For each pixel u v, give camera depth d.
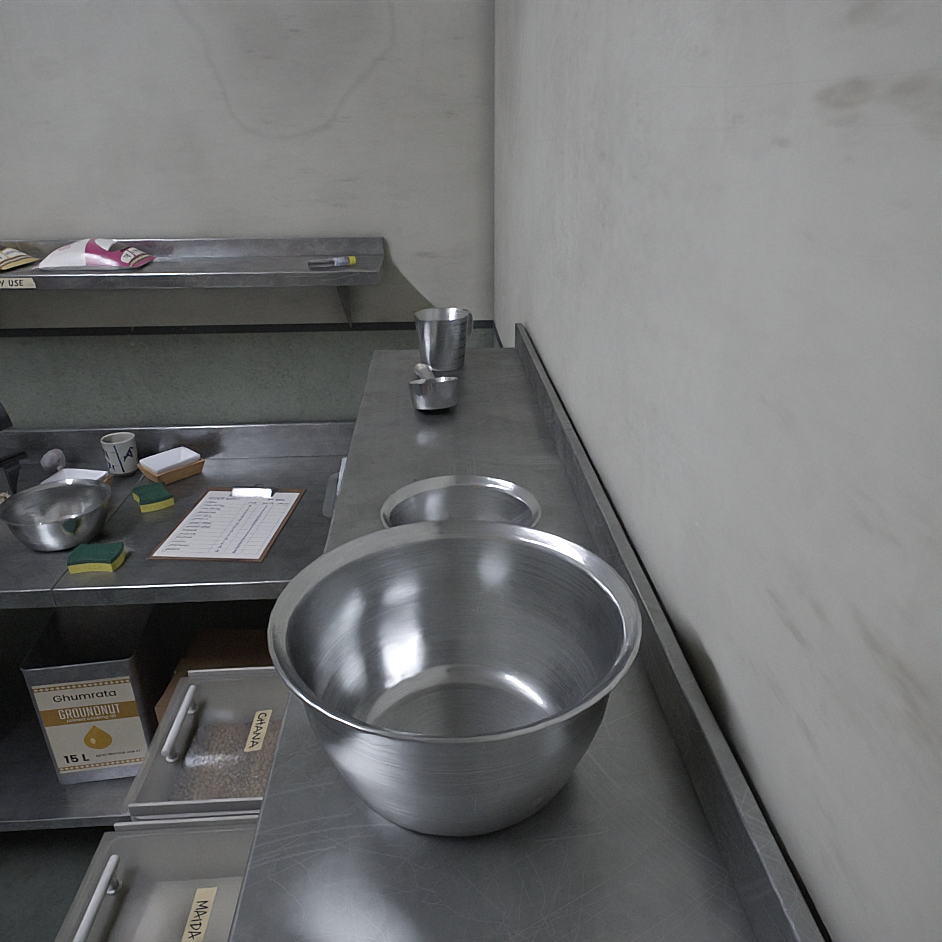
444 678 0.469
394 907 0.333
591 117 0.660
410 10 1.526
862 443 0.255
